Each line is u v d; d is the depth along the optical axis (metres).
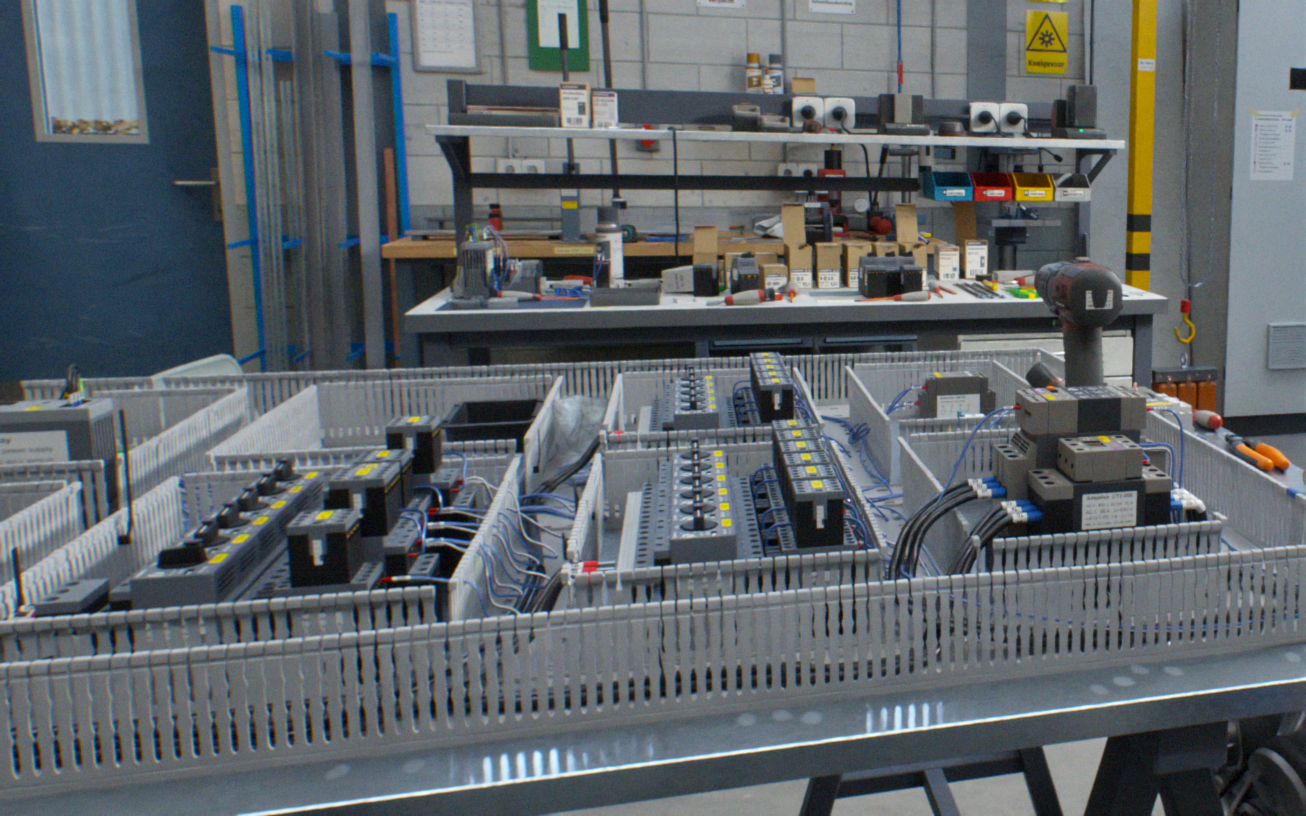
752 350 5.354
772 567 0.917
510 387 1.686
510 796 0.743
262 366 4.729
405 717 0.774
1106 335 3.125
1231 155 5.275
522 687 0.794
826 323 2.895
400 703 0.772
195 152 4.736
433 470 1.058
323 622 0.844
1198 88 5.582
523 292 2.795
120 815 0.697
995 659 0.894
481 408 1.503
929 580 0.876
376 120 4.772
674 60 5.080
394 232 4.801
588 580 0.896
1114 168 5.615
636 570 0.883
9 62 4.514
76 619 0.778
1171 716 0.879
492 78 4.880
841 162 5.025
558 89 3.163
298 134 4.702
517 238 4.617
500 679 0.870
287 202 4.676
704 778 0.779
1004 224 5.046
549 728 0.802
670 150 5.128
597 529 1.130
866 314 2.875
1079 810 2.356
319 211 4.662
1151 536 1.010
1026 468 1.046
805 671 0.851
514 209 4.976
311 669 0.753
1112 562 1.004
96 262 4.690
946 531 1.099
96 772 0.725
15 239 4.600
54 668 0.712
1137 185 4.957
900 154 4.835
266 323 4.656
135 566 1.013
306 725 0.768
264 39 4.577
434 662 0.776
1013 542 0.970
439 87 4.827
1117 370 3.128
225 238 4.681
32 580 0.857
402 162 4.773
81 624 0.780
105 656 0.721
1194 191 5.659
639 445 1.335
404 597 0.837
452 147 3.094
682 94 3.258
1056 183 3.572
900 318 2.901
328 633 0.830
